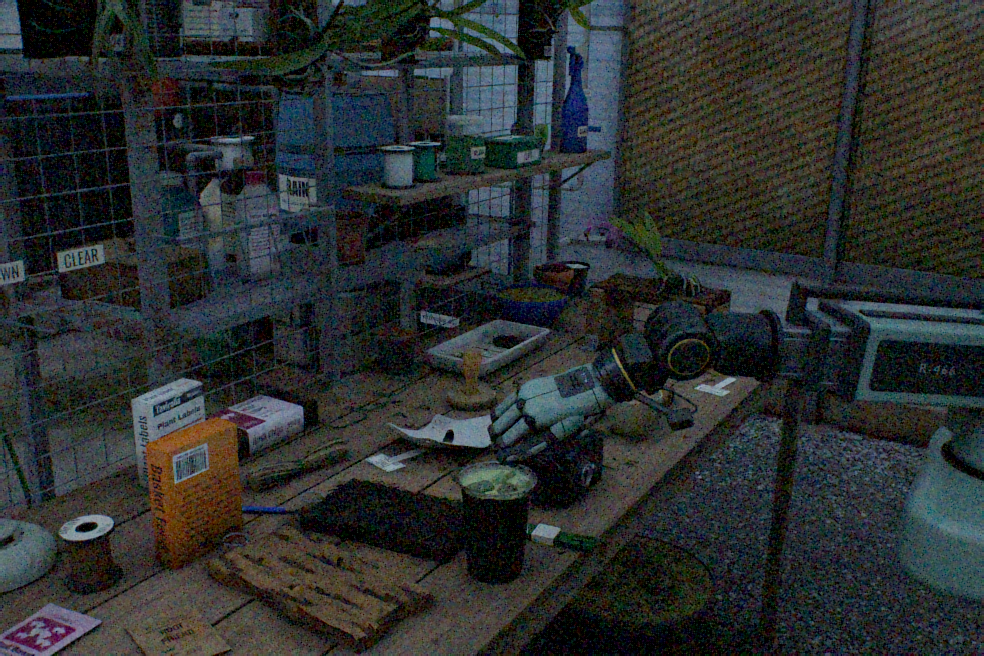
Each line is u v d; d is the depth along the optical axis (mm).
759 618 2623
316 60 1566
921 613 2657
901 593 2755
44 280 4689
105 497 1385
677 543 3000
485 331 2106
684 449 1584
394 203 1698
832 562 2910
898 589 2774
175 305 1704
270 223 1563
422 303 4208
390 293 4469
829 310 1131
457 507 1335
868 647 2496
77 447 3576
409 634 1086
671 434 1642
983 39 3325
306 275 1945
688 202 4010
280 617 1114
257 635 1080
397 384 1846
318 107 1692
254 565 1179
